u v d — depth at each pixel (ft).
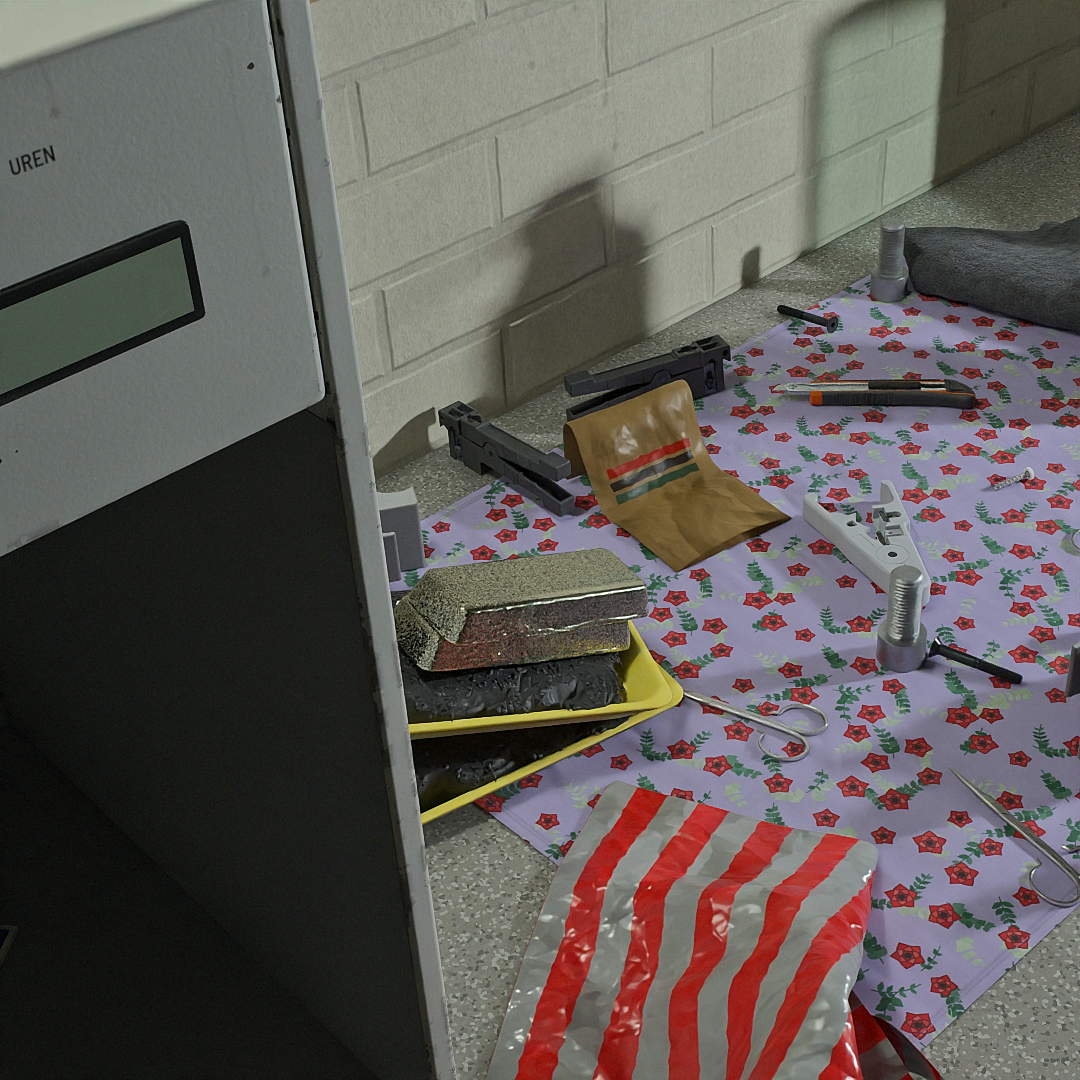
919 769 3.360
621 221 4.489
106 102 1.587
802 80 4.749
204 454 1.830
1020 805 3.269
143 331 1.704
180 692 2.682
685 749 3.441
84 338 1.662
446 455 4.334
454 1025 2.942
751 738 3.455
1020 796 3.287
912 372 4.514
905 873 3.151
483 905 3.151
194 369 1.775
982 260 4.728
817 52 4.743
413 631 3.263
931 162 5.318
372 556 2.060
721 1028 2.767
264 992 2.923
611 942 3.035
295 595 2.206
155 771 2.945
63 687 3.132
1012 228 5.125
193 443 1.812
